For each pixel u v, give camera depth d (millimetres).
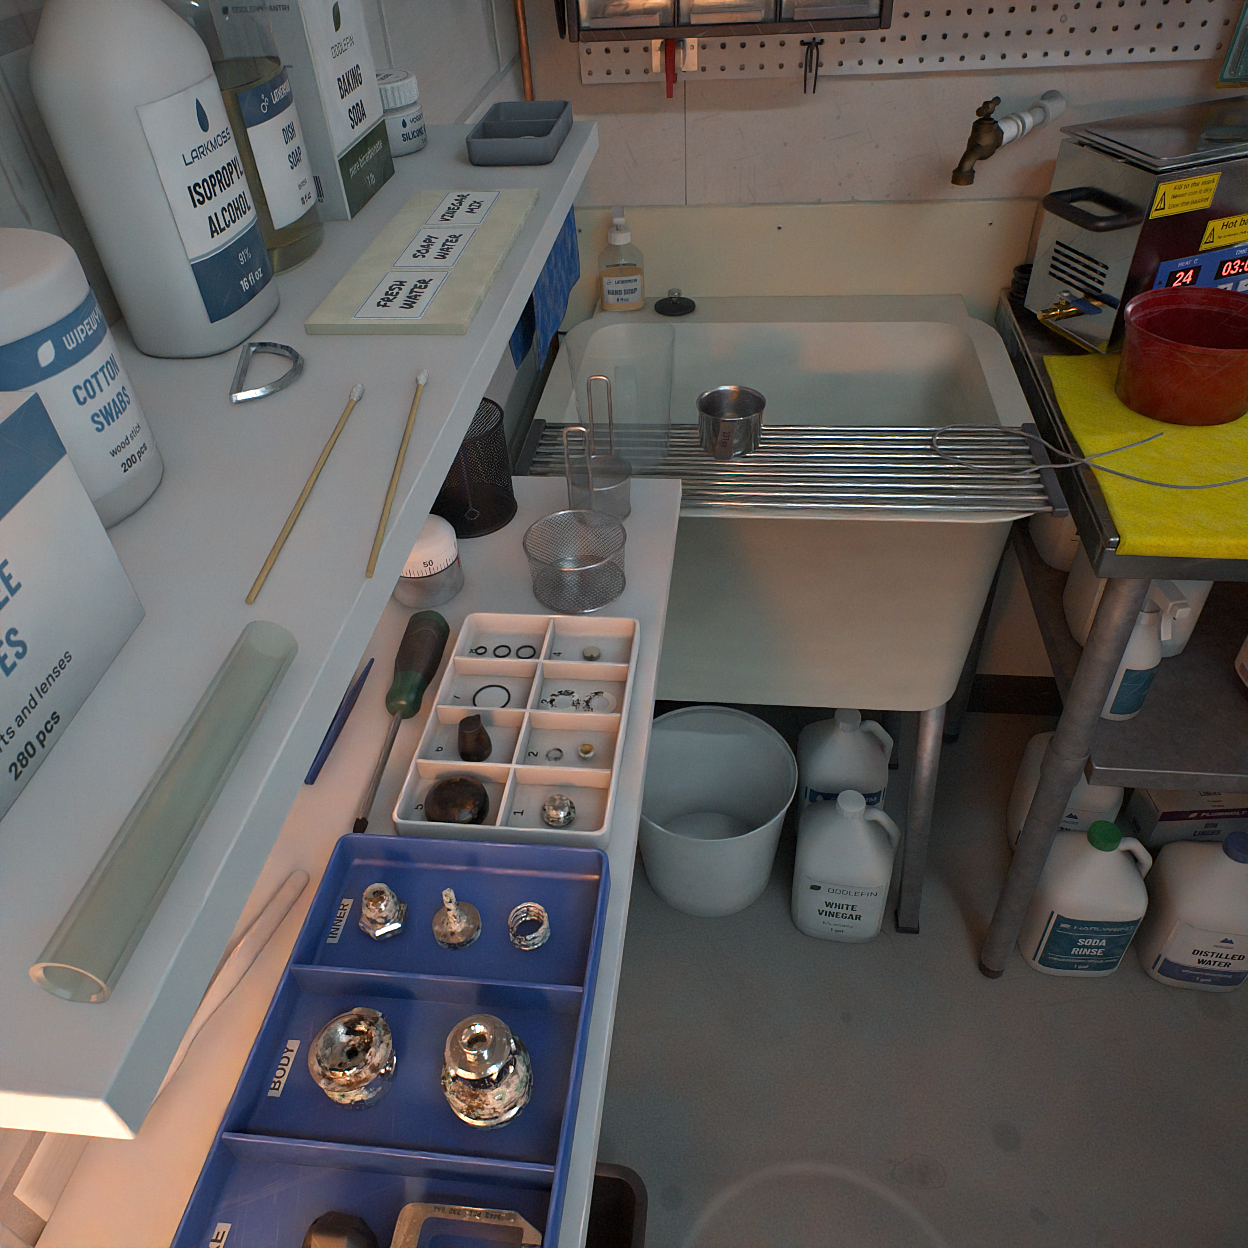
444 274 516
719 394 1157
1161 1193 1343
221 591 328
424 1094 513
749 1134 1426
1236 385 1080
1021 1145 1396
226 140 450
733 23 1136
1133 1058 1480
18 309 308
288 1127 505
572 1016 541
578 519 843
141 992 218
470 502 895
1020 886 1418
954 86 1307
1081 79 1286
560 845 622
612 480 926
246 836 255
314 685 292
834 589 1158
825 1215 1342
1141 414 1143
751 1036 1535
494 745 697
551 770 655
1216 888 1440
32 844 252
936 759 1377
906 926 1647
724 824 1841
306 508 364
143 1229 477
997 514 1035
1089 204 1199
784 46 1282
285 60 553
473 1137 496
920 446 1129
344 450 395
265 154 507
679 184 1427
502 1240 454
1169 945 1508
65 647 281
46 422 272
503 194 612
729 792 1819
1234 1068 1462
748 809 1812
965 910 1682
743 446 1122
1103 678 1146
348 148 601
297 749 282
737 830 1829
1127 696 1252
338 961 574
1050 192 1256
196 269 442
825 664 1246
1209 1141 1389
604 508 920
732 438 1065
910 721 2018
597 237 1474
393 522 354
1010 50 1257
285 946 588
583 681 741
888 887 1565
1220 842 1469
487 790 666
